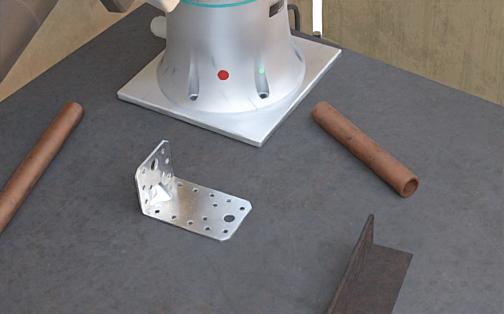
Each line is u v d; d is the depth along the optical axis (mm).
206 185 914
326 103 966
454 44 1506
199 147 957
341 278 765
